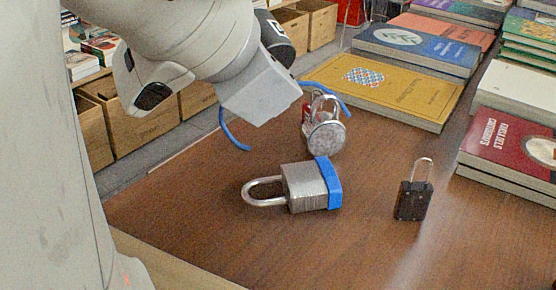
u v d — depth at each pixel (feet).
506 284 0.977
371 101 1.739
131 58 0.993
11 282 0.259
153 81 0.951
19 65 0.246
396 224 1.184
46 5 0.278
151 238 1.123
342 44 10.825
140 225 1.164
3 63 0.231
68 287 0.321
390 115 1.716
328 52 10.283
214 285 0.941
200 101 7.435
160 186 1.319
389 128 1.651
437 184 1.344
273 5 8.433
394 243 1.120
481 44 2.419
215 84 1.084
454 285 0.986
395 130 1.638
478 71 2.207
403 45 2.155
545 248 1.076
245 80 1.039
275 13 10.105
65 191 0.315
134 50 0.900
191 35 0.845
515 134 1.441
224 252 1.089
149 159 6.286
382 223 1.189
